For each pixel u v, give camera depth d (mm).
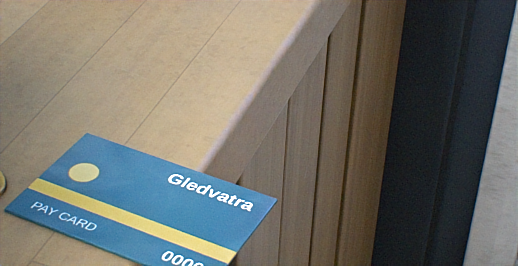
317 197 799
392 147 1096
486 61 1003
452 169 1085
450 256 1149
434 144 1076
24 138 433
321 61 703
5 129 437
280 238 716
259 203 403
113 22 507
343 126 826
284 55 495
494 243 1099
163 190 407
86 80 467
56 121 443
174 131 440
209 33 502
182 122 445
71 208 397
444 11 990
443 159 1083
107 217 394
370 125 929
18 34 496
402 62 1036
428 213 1127
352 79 815
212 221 394
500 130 1021
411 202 1127
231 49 492
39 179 410
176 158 426
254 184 609
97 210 396
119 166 418
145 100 457
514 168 1040
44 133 436
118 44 492
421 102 1054
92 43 492
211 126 444
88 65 477
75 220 392
